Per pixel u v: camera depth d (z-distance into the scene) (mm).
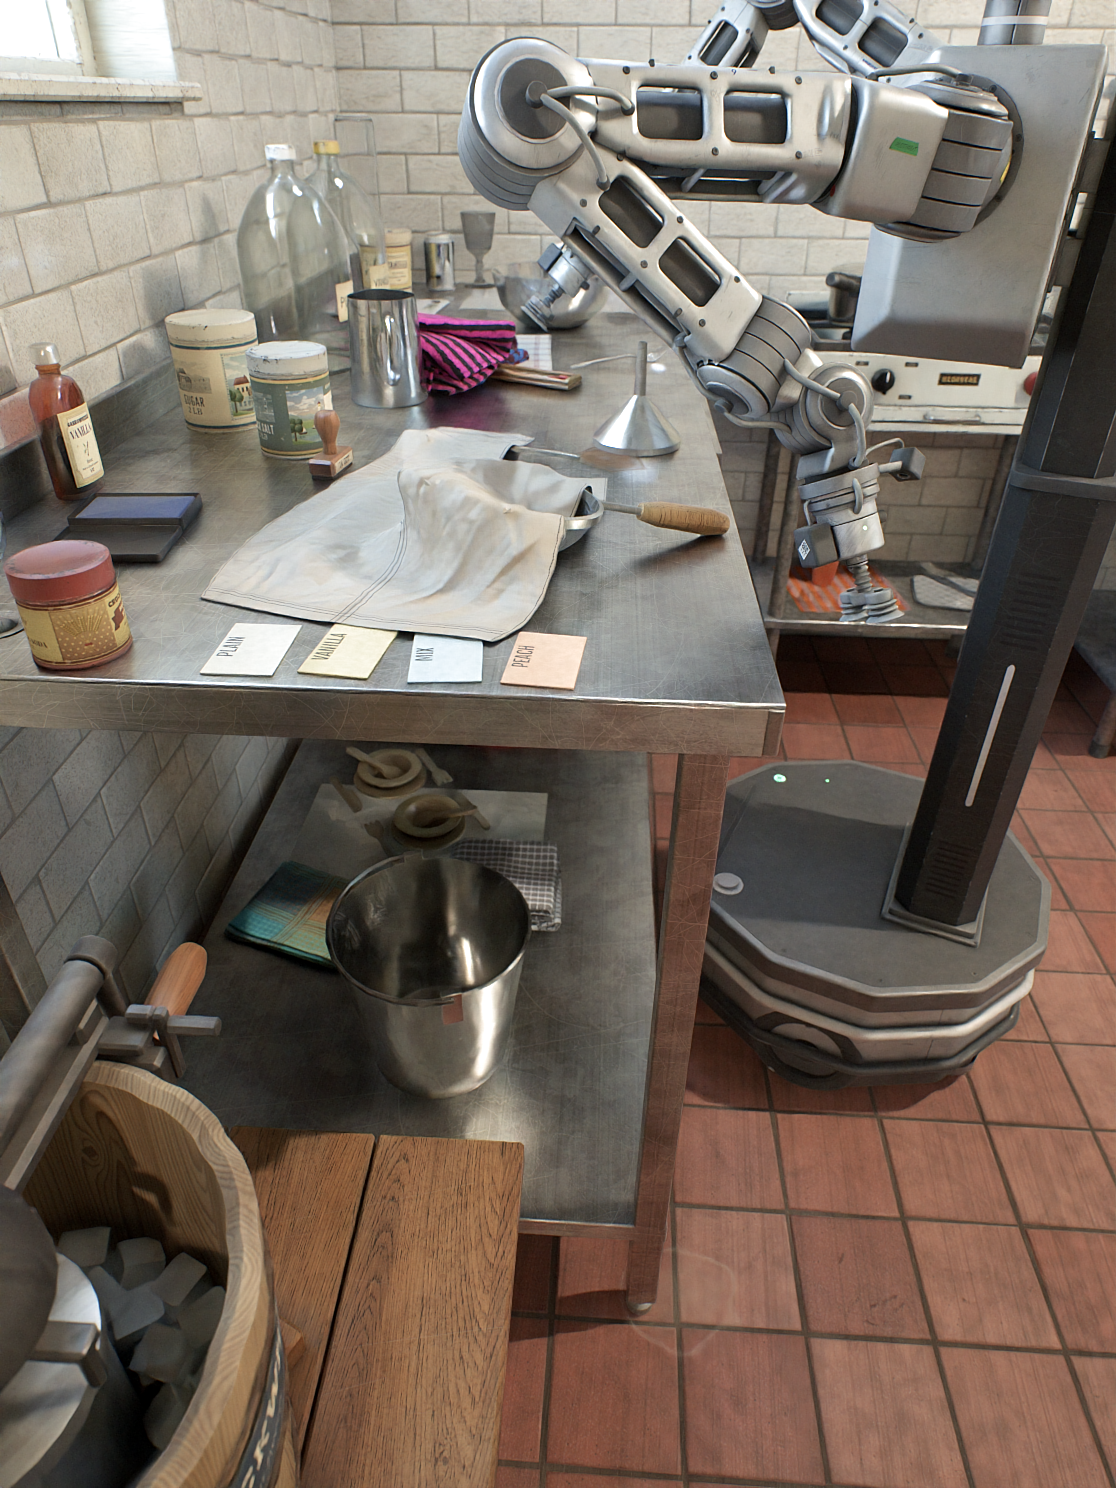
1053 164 852
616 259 777
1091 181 930
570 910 1491
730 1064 1494
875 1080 1409
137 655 723
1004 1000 1376
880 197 791
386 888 1250
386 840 1618
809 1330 1171
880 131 760
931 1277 1223
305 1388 703
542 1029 1299
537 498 892
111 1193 623
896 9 1170
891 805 1627
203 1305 595
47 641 690
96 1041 579
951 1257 1245
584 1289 1209
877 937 1368
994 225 893
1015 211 881
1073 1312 1190
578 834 1647
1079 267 947
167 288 1302
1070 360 976
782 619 2204
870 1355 1147
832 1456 1061
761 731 683
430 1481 656
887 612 842
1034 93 834
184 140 1335
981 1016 1351
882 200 792
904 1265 1236
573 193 736
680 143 741
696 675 704
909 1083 1419
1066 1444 1072
